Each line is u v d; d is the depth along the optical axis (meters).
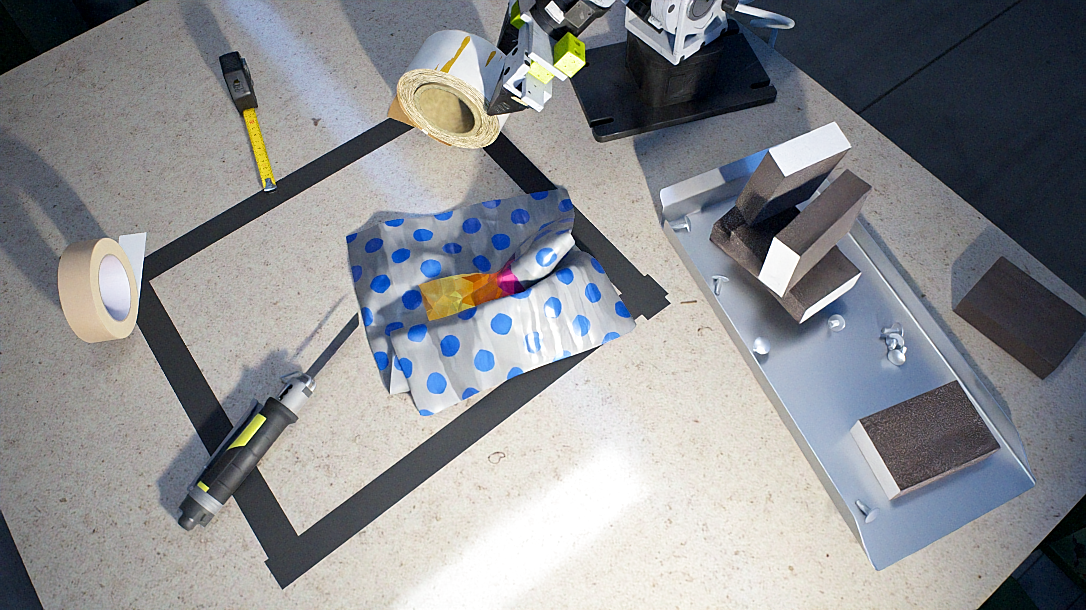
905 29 2.202
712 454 0.705
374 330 0.767
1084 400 0.722
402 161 0.870
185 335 0.772
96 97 0.927
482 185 0.852
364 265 0.794
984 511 0.674
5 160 0.884
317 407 0.733
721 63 0.918
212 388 0.744
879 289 0.781
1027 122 2.034
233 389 0.743
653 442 0.712
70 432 0.725
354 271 0.796
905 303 0.770
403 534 0.676
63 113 0.916
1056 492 0.681
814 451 0.680
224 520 0.684
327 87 0.925
